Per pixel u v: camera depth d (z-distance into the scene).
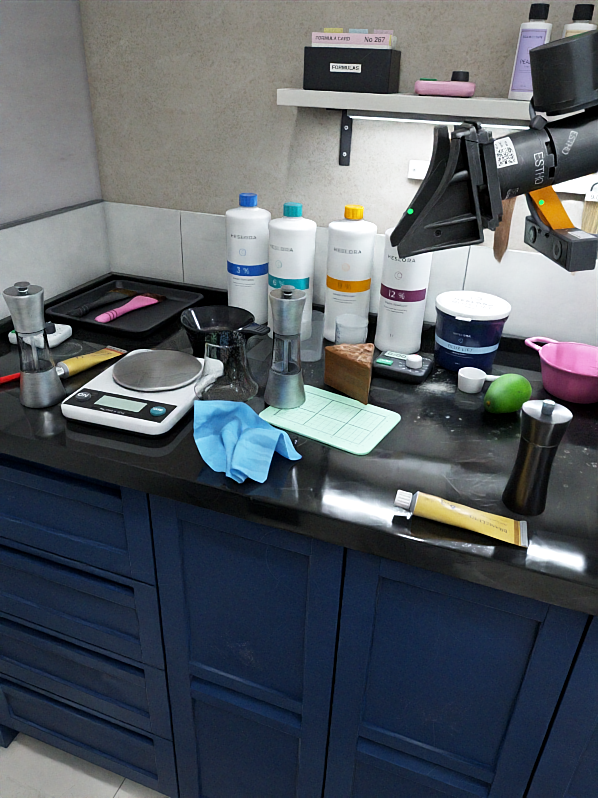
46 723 1.243
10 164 1.095
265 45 1.092
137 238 1.348
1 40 1.027
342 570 0.769
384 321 1.105
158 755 1.128
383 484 0.768
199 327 1.128
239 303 1.197
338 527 0.711
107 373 0.952
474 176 0.546
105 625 1.014
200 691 0.991
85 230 1.301
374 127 1.089
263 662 0.912
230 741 1.037
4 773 1.314
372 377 1.035
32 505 0.939
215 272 1.318
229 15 1.090
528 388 0.920
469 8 0.964
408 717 0.854
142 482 0.792
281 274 1.092
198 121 1.195
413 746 0.867
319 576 0.784
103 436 0.843
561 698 0.739
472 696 0.793
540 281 1.096
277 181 1.193
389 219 1.150
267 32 1.081
